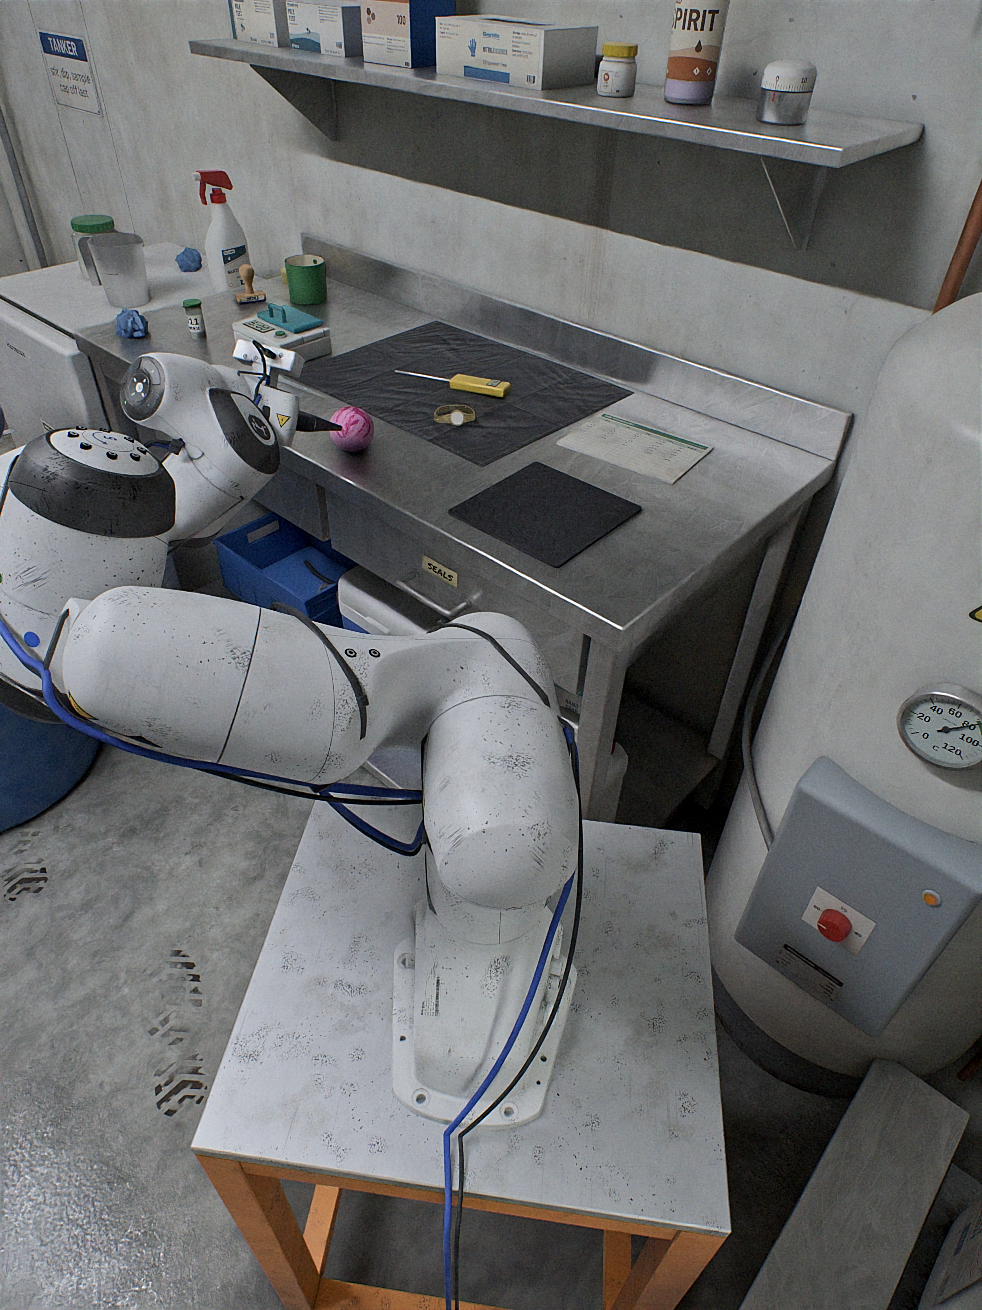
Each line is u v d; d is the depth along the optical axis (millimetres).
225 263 1949
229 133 1975
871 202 1136
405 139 1627
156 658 503
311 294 1802
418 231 1719
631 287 1447
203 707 512
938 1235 1200
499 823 523
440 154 1588
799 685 1058
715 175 1260
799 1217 1095
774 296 1287
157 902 1714
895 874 948
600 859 954
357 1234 1289
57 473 518
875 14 1035
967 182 1053
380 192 1739
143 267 1900
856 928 1031
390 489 1236
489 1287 1242
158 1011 1544
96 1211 1303
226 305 1807
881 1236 1081
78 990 1570
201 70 1936
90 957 1620
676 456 1327
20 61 2459
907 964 1002
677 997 832
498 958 730
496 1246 1281
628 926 890
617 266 1446
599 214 1422
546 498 1219
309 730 533
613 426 1402
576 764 620
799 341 1294
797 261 1239
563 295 1551
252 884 1751
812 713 1031
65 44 2253
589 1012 819
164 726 515
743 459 1333
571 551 1117
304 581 2204
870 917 1007
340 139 1744
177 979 1591
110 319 1864
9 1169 1344
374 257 1828
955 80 1013
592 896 917
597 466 1304
